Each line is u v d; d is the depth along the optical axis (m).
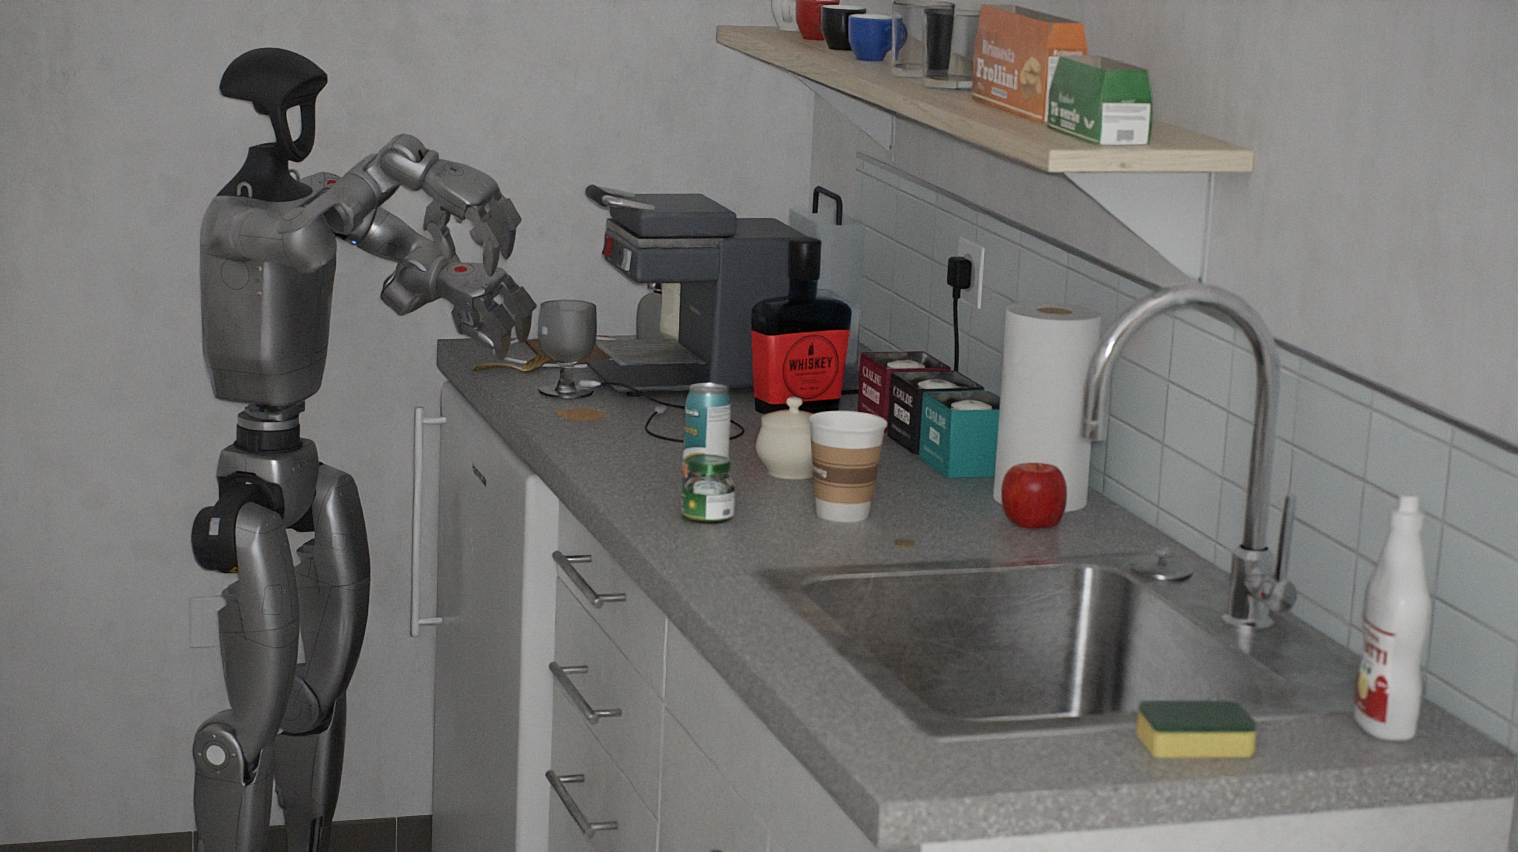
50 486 4.223
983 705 3.125
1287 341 3.017
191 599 4.321
